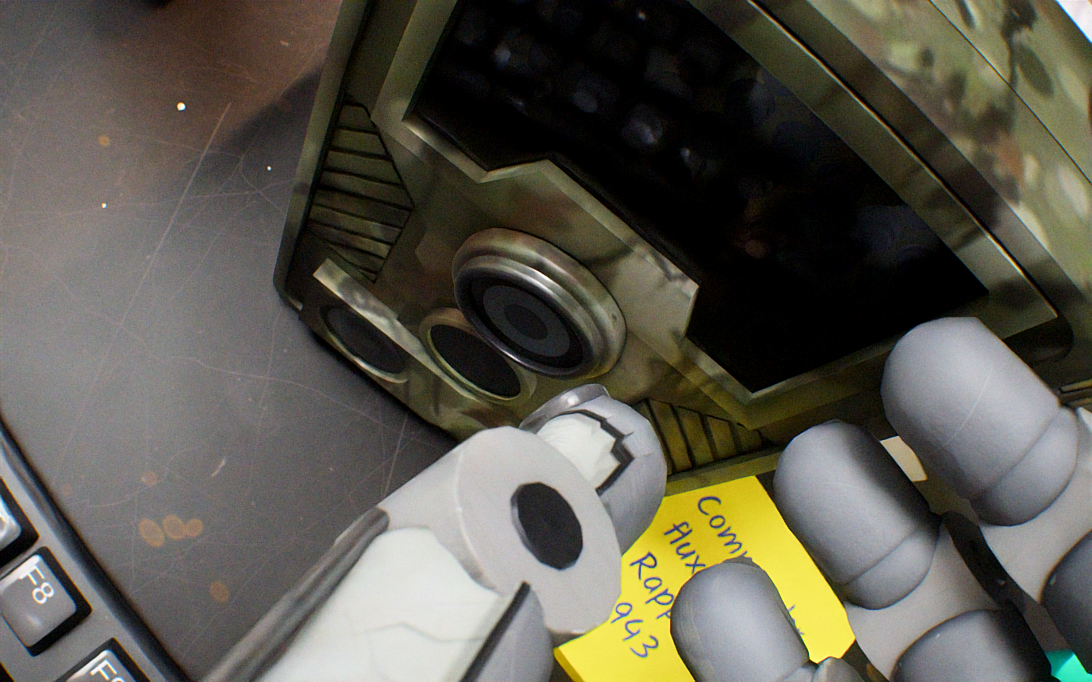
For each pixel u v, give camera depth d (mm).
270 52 209
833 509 82
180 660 154
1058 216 70
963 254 73
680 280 104
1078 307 69
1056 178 73
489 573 53
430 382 166
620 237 102
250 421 177
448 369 158
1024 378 66
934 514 81
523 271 111
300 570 171
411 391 176
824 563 85
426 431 194
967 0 78
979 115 69
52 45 183
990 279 73
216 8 207
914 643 76
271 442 178
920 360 70
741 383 116
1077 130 80
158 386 171
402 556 54
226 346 180
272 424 179
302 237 159
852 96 67
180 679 144
